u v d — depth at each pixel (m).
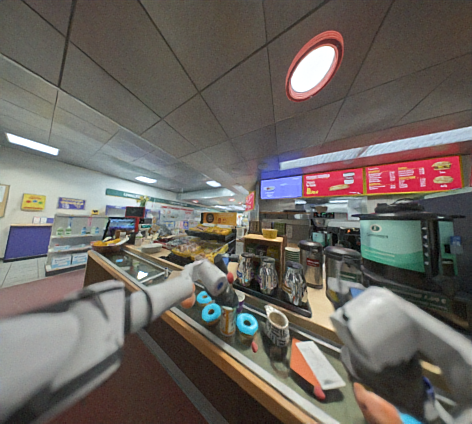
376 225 0.552
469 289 0.473
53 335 0.126
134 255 1.266
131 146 2.387
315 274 0.705
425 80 0.791
